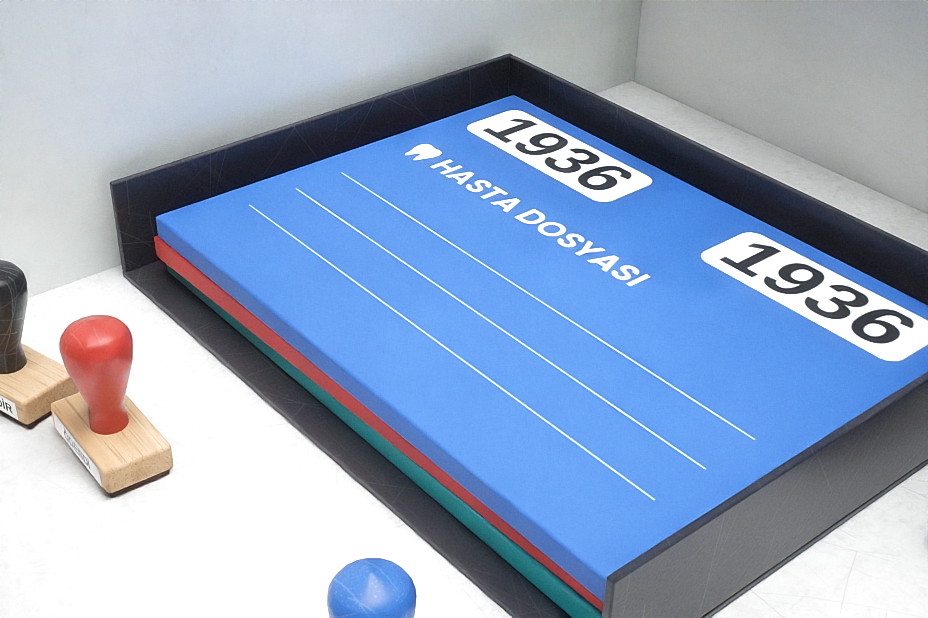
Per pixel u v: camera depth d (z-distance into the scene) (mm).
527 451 507
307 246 629
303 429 573
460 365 552
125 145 656
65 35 609
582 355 559
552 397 535
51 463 556
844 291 605
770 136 817
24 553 512
